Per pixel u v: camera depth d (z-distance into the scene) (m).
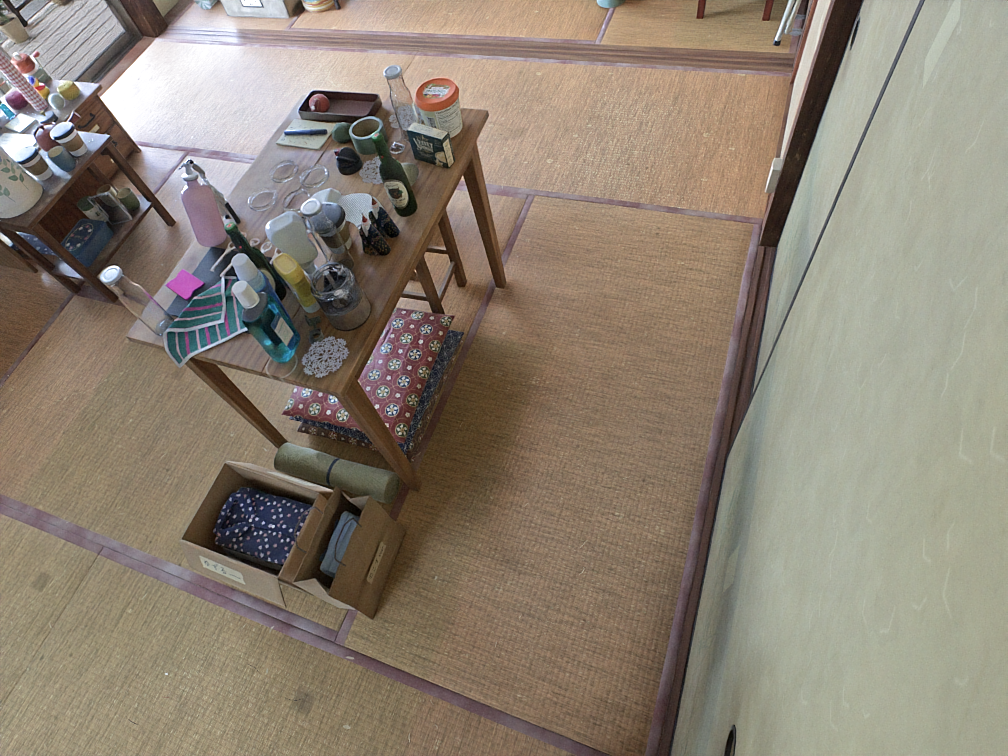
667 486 1.753
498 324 2.143
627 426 1.869
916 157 0.553
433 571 1.742
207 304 1.431
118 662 1.759
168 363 2.310
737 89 2.553
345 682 1.629
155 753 1.618
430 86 1.553
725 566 1.215
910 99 0.622
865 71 1.144
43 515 2.056
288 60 3.264
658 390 1.913
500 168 2.548
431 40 3.126
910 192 0.546
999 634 0.264
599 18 2.978
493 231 1.988
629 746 1.450
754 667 0.731
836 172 1.205
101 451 2.153
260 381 2.194
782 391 1.012
